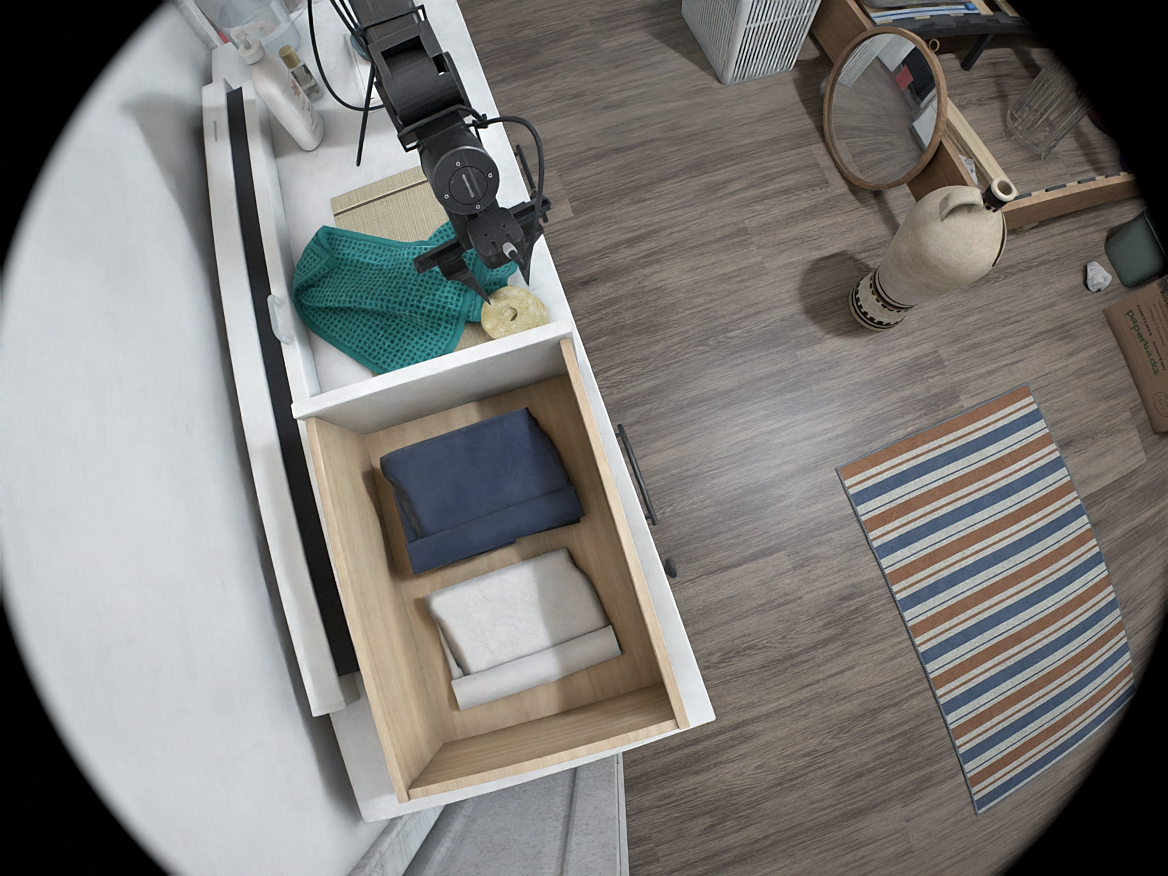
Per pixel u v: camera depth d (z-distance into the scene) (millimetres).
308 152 777
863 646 1376
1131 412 1448
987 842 1251
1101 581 1361
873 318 1481
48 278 431
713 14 1554
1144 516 1389
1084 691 1307
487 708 616
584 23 1779
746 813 1313
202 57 857
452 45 802
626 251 1607
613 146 1676
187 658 480
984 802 1273
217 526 596
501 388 659
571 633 618
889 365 1510
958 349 1509
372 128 778
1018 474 1431
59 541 379
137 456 504
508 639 617
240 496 660
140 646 429
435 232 718
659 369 1537
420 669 622
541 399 676
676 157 1659
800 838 1293
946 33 1456
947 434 1462
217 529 595
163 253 637
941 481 1440
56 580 363
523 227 595
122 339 526
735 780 1331
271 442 650
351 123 782
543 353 581
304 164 773
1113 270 1534
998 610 1368
